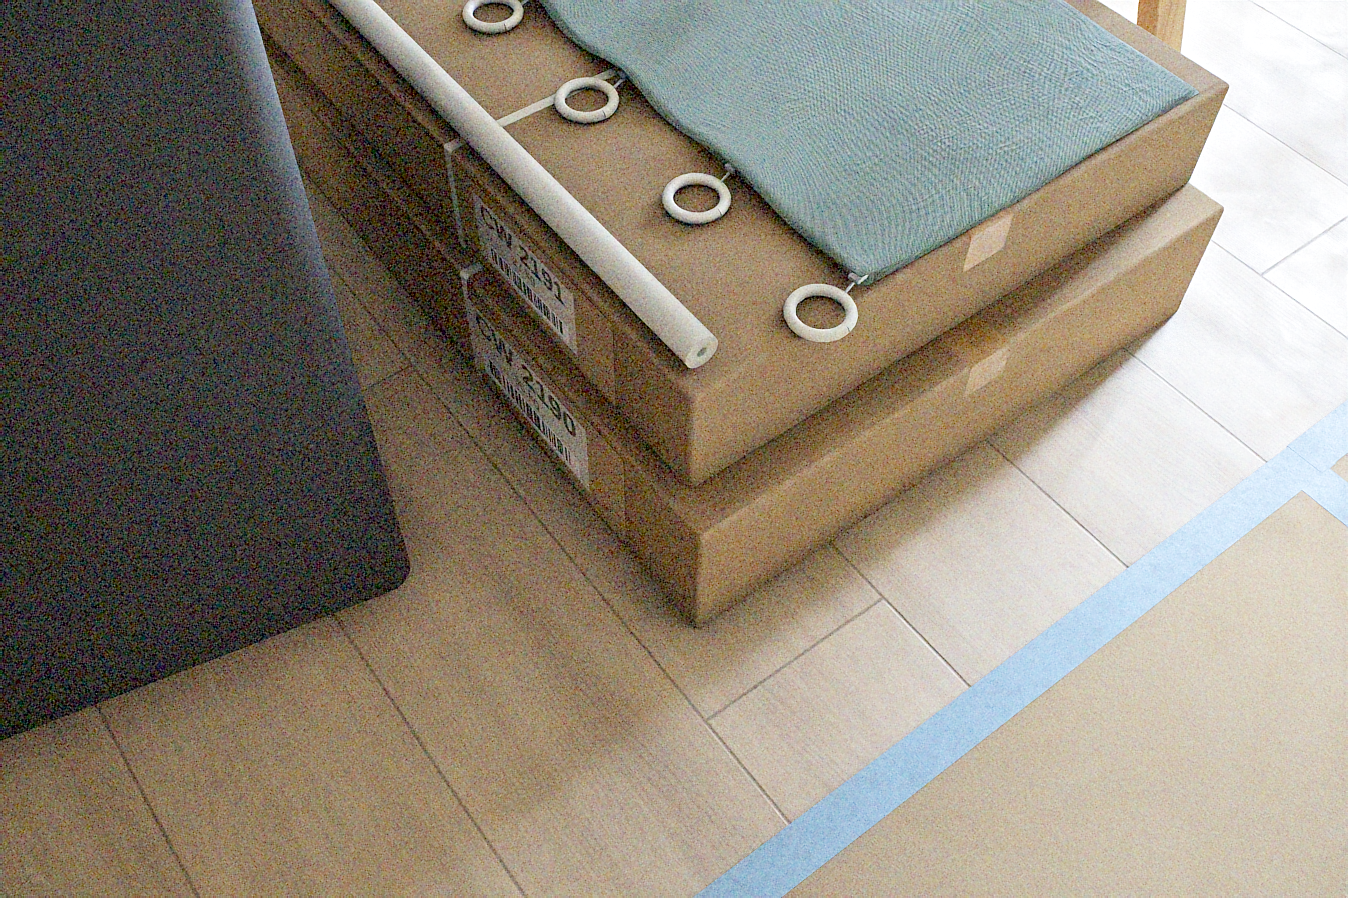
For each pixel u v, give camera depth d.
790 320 0.930
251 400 0.853
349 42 1.127
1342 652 1.067
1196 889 0.949
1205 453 1.189
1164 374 1.244
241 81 0.680
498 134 1.016
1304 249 1.349
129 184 0.695
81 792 0.981
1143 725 1.026
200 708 1.024
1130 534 1.135
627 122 1.069
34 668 0.958
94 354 0.769
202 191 0.718
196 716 1.020
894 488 1.132
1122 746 1.015
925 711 1.032
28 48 0.617
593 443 1.050
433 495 1.148
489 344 1.149
